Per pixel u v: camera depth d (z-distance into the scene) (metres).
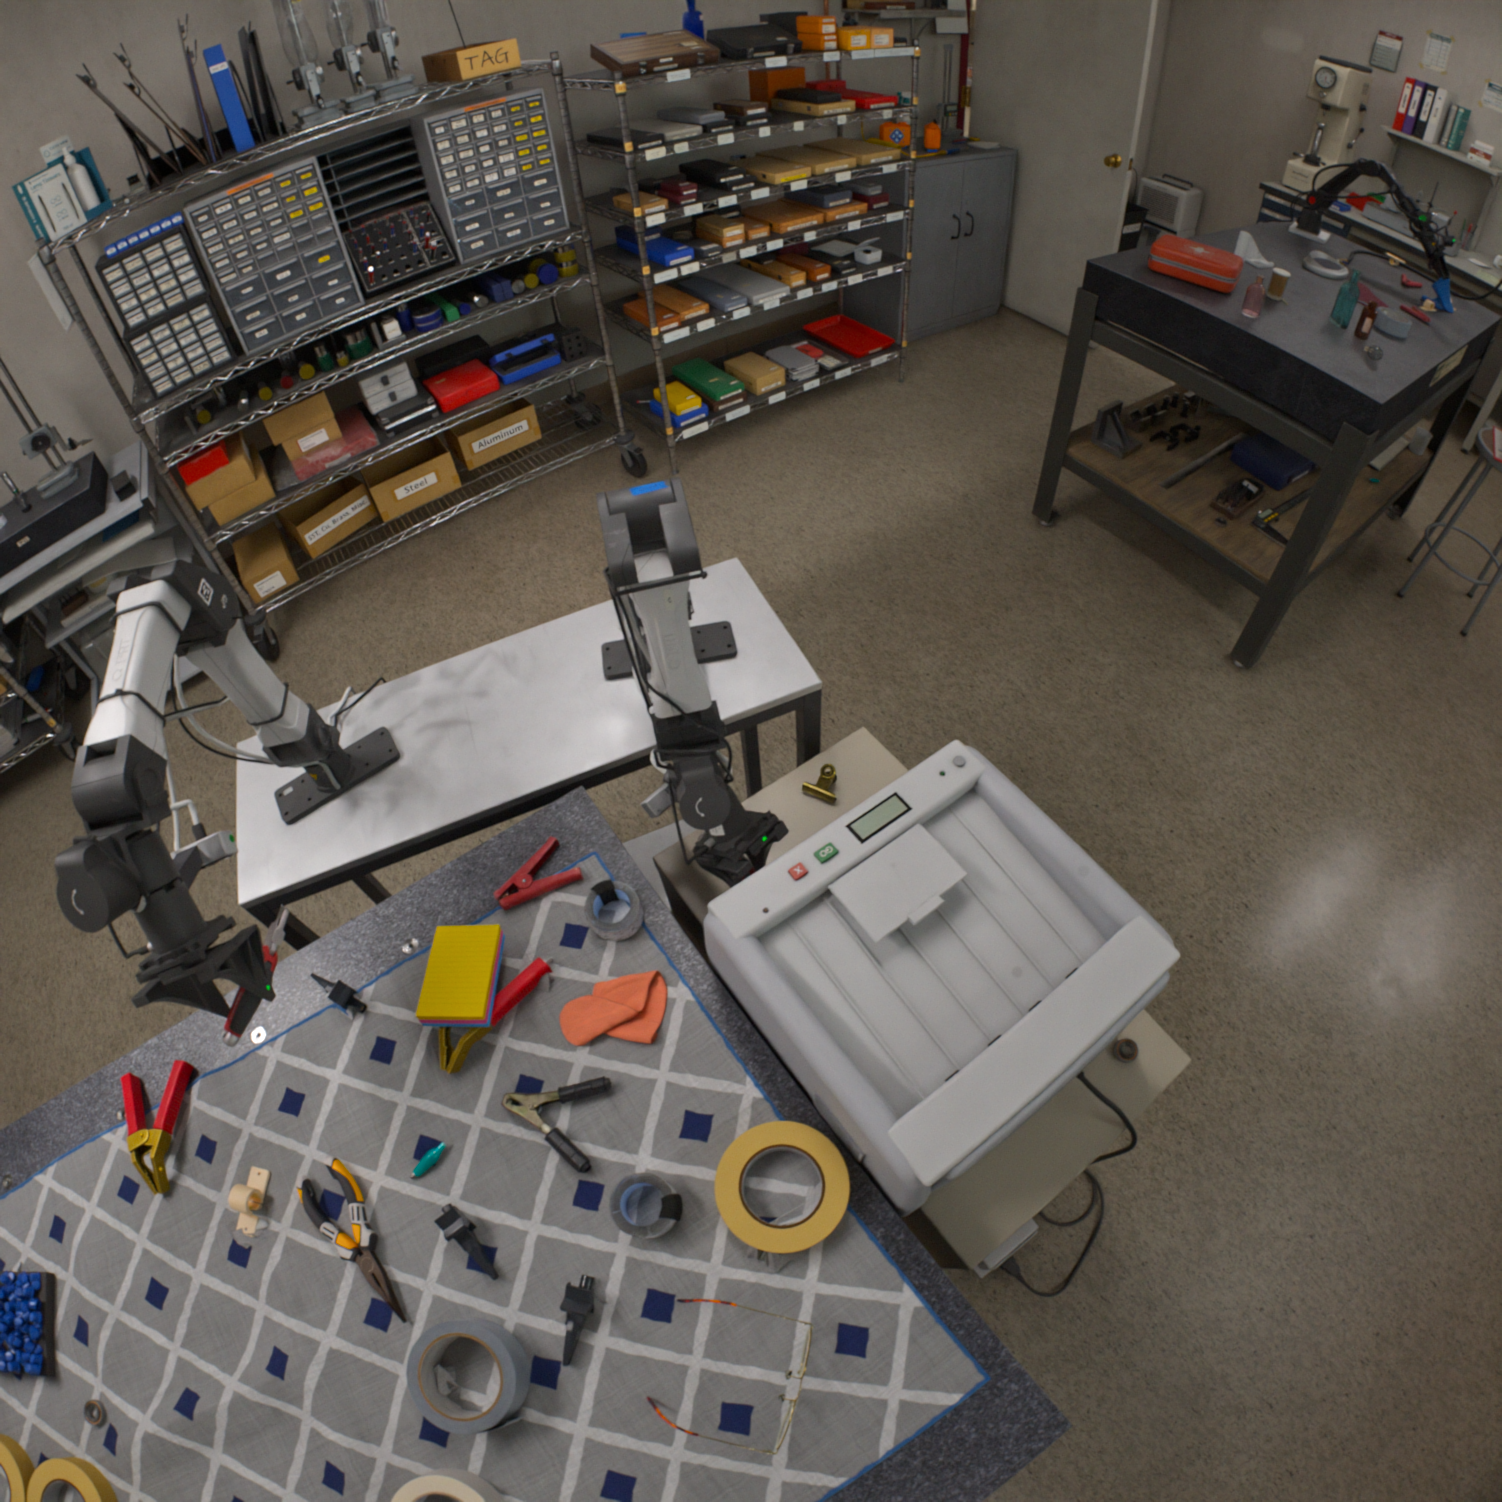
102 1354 0.563
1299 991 1.570
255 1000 0.679
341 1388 0.576
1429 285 1.971
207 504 2.088
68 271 1.747
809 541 2.641
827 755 1.177
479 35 2.006
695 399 2.807
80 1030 1.682
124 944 1.845
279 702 0.890
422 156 1.880
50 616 2.157
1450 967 1.534
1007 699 2.169
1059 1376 1.161
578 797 1.008
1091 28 2.426
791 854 0.786
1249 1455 0.991
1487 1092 1.328
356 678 2.406
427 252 2.026
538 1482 0.532
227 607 0.759
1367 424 1.463
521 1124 0.756
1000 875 0.791
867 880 0.765
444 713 1.130
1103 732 2.075
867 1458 0.538
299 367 2.081
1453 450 2.958
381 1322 0.625
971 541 2.596
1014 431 3.019
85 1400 0.534
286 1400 0.561
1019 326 3.661
